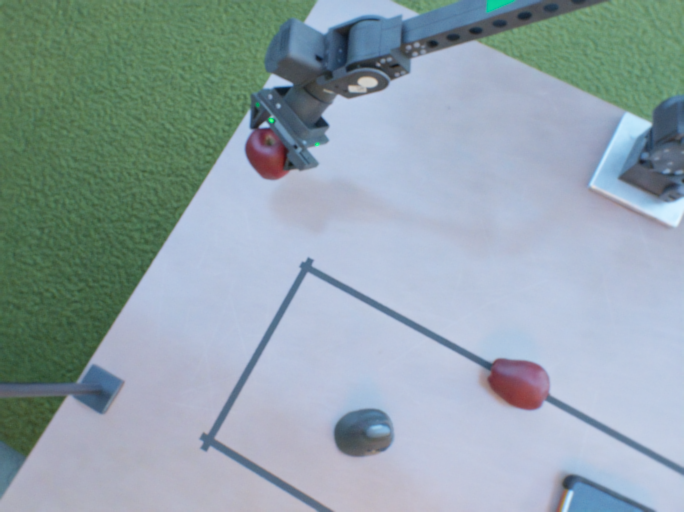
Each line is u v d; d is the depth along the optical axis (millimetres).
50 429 951
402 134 1049
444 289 987
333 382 958
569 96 1058
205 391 959
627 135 1023
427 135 1048
